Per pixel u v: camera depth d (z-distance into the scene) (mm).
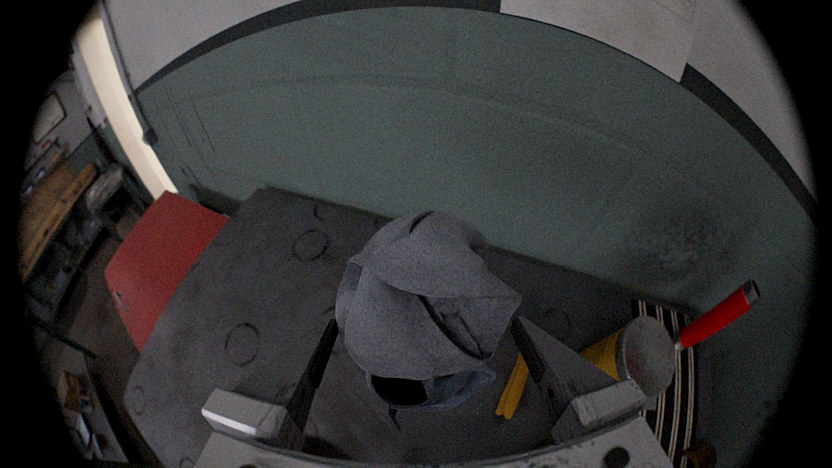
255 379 62
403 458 234
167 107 443
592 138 237
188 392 245
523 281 391
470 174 349
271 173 516
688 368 249
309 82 307
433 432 256
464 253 91
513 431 251
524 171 312
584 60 177
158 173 1434
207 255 414
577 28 154
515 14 169
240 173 566
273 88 330
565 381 63
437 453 238
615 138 222
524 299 371
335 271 401
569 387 60
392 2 195
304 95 328
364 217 476
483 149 311
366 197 468
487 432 253
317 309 359
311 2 205
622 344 203
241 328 329
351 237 445
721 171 155
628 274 364
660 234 276
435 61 241
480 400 281
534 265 410
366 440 247
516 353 319
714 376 362
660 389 161
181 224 591
